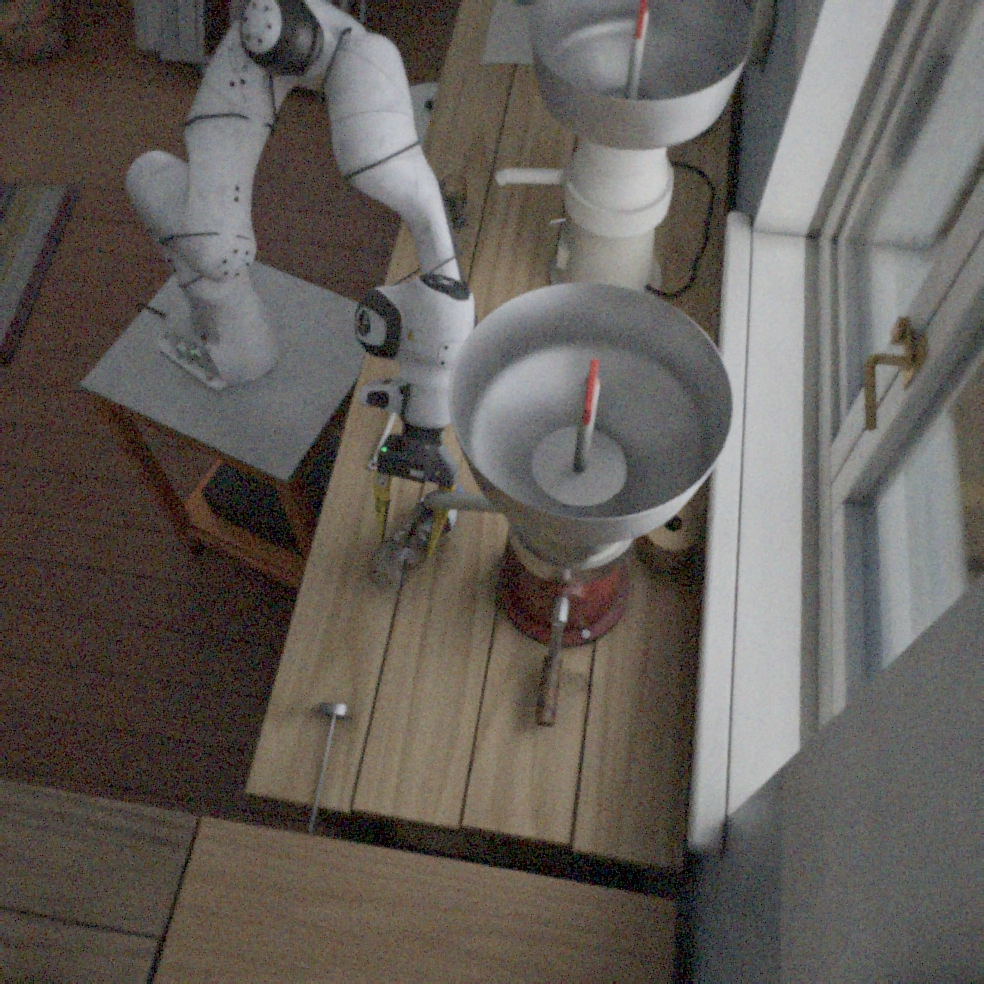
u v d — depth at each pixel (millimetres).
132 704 2155
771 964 829
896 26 1196
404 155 1255
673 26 1375
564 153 1823
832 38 1224
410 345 1222
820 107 1312
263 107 1363
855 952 631
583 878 1671
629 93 1335
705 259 1691
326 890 1211
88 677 2187
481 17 2018
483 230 1734
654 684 1329
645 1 1210
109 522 2376
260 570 2174
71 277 2755
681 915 1314
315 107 3073
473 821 1247
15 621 2256
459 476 1492
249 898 1209
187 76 3156
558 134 1847
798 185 1432
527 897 1203
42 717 2145
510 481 1065
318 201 2877
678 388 1084
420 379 1229
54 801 1270
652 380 1103
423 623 1378
